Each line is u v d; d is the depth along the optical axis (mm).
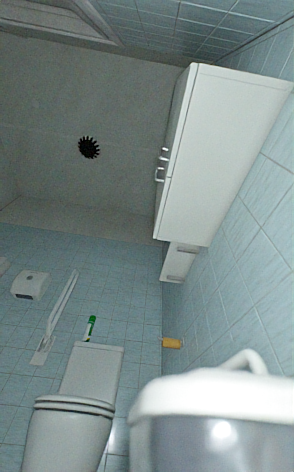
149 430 129
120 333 1513
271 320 398
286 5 446
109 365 1188
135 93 1957
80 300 1683
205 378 119
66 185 2731
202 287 820
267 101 466
